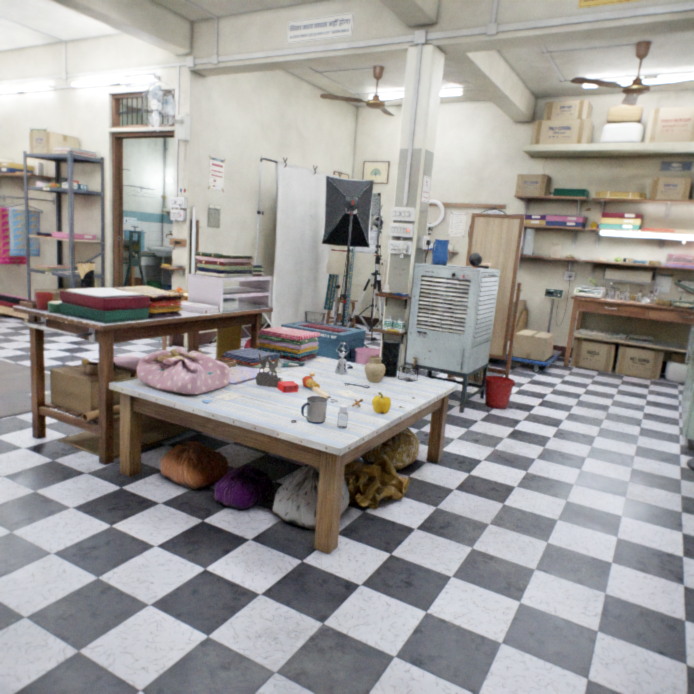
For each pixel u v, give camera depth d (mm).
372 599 1938
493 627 1846
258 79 6049
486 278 4187
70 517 2317
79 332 2818
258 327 3721
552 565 2243
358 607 1890
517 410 4409
